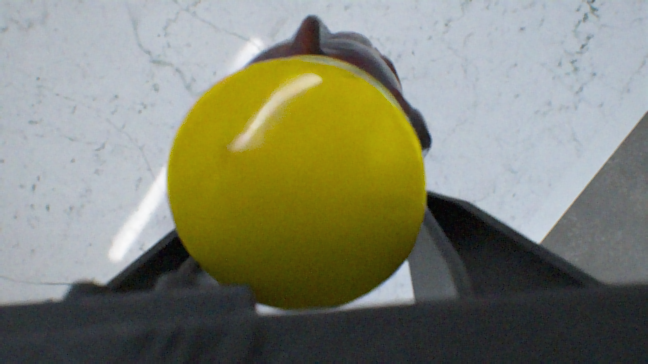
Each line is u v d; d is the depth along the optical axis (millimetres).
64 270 439
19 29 387
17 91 398
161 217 436
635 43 443
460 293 53
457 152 451
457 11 420
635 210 1419
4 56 391
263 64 57
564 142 459
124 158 420
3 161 410
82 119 409
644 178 1397
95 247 437
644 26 440
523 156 459
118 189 426
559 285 68
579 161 469
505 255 76
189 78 410
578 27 434
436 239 65
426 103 436
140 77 405
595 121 458
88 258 438
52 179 418
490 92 440
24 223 425
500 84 439
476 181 460
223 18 401
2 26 385
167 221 438
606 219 1416
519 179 464
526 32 430
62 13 388
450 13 419
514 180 464
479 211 79
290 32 409
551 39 434
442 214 87
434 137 445
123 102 409
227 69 411
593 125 458
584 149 463
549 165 464
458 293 53
